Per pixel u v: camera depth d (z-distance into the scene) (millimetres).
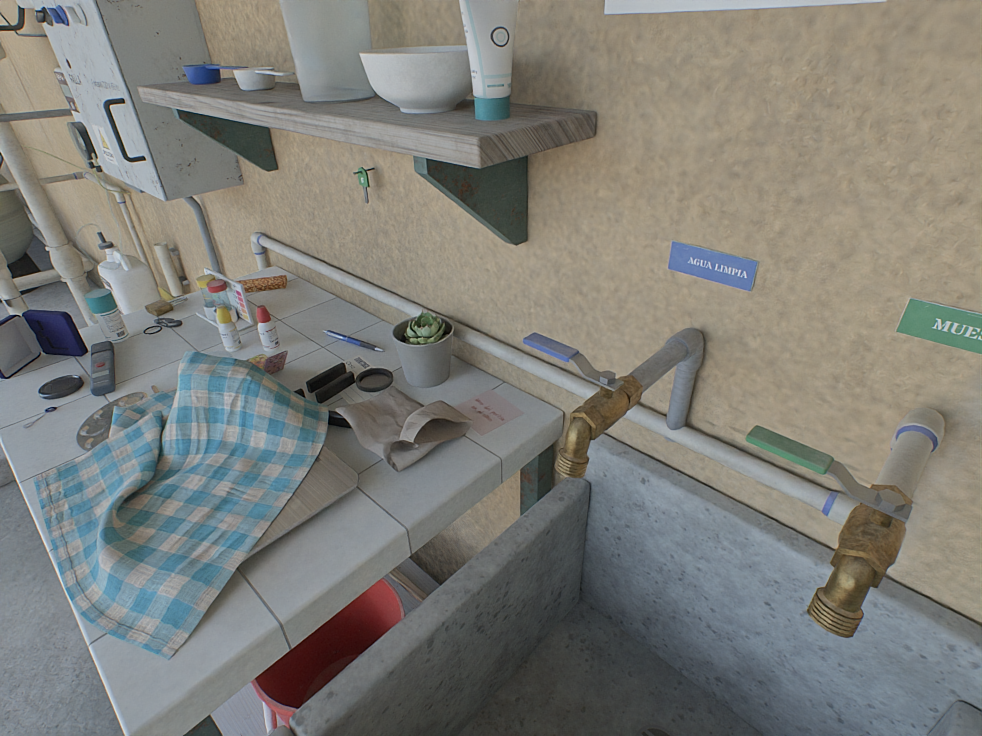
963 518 461
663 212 536
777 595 587
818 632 569
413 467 671
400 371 853
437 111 561
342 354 902
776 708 658
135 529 576
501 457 682
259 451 674
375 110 589
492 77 488
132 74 982
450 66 515
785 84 422
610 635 815
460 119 519
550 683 759
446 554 1241
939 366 428
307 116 599
